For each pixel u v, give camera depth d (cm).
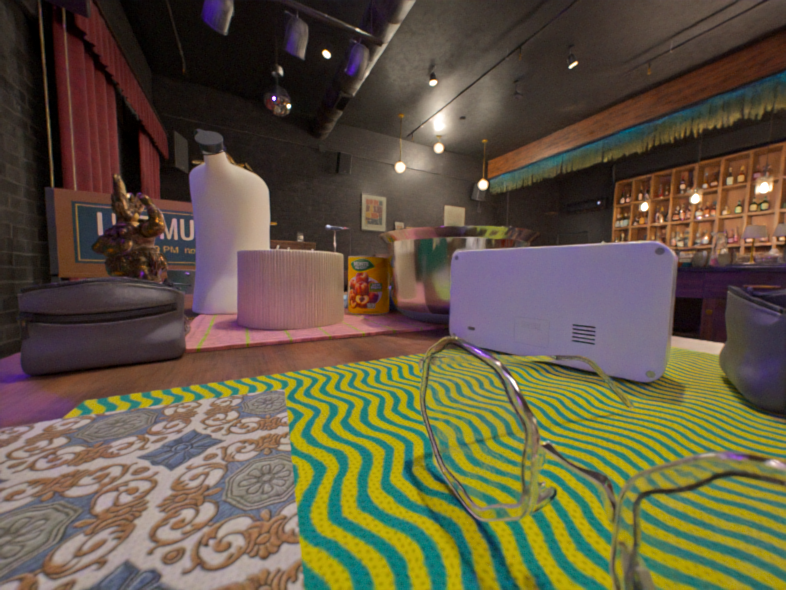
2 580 7.1
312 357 26.7
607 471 11.7
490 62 382.7
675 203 614.3
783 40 332.4
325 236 543.0
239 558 7.7
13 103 156.4
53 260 139.7
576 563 7.9
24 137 163.6
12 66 156.6
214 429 13.8
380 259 50.3
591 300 22.6
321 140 528.3
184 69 389.6
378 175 584.8
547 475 11.4
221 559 7.7
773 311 16.6
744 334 18.3
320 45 358.6
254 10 312.8
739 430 14.9
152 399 17.4
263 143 484.7
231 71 408.5
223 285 48.8
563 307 24.0
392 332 37.5
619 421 15.7
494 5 302.3
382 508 9.6
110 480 10.5
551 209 843.6
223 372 22.4
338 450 12.7
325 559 7.9
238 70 406.2
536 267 25.4
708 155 585.7
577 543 8.5
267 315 36.4
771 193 515.8
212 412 15.5
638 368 20.7
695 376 22.9
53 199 138.4
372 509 9.6
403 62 384.9
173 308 25.3
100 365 22.6
